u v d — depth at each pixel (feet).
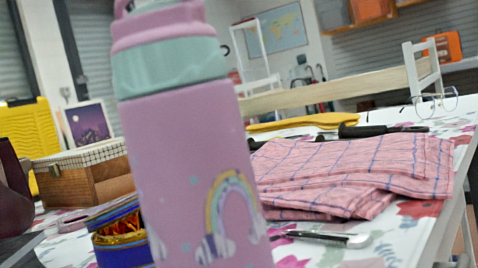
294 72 23.488
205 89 0.858
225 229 0.868
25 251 1.522
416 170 1.569
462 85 8.801
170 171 0.851
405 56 3.917
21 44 14.019
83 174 2.473
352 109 9.990
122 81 0.880
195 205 0.854
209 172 0.857
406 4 8.636
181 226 0.861
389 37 9.293
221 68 0.905
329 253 1.202
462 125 2.464
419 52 9.068
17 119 10.447
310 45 22.796
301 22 22.785
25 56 14.033
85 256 1.669
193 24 0.876
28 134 10.642
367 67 9.623
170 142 0.844
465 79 8.756
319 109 22.042
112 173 2.579
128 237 1.381
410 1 8.480
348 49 9.748
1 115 10.104
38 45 14.176
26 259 1.451
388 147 1.845
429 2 8.811
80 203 2.554
